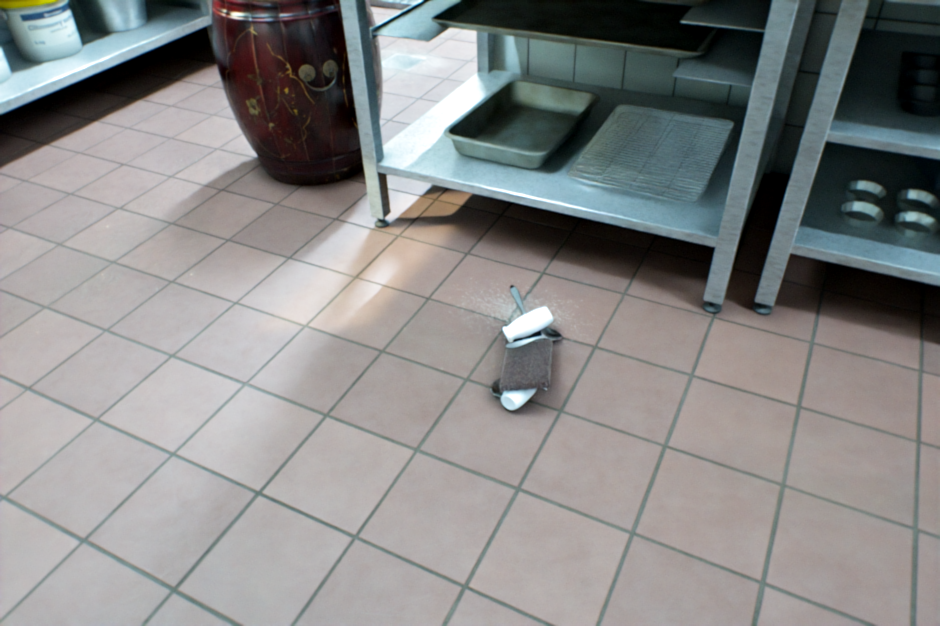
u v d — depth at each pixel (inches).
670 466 48.99
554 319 61.58
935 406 52.41
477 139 72.05
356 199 78.71
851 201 60.56
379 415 53.58
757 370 55.92
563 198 62.55
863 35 64.57
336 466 49.98
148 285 67.51
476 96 80.70
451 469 49.43
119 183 83.49
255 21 68.30
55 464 50.99
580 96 75.09
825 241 56.08
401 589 42.63
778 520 45.42
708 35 58.51
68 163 87.98
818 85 48.36
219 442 52.06
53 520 47.30
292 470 49.84
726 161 66.80
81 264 70.65
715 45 56.91
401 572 43.49
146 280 68.15
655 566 43.23
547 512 46.46
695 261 67.49
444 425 52.59
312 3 68.36
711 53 55.56
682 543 44.37
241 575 43.71
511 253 69.56
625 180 61.68
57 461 51.20
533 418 52.82
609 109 76.74
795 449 49.76
